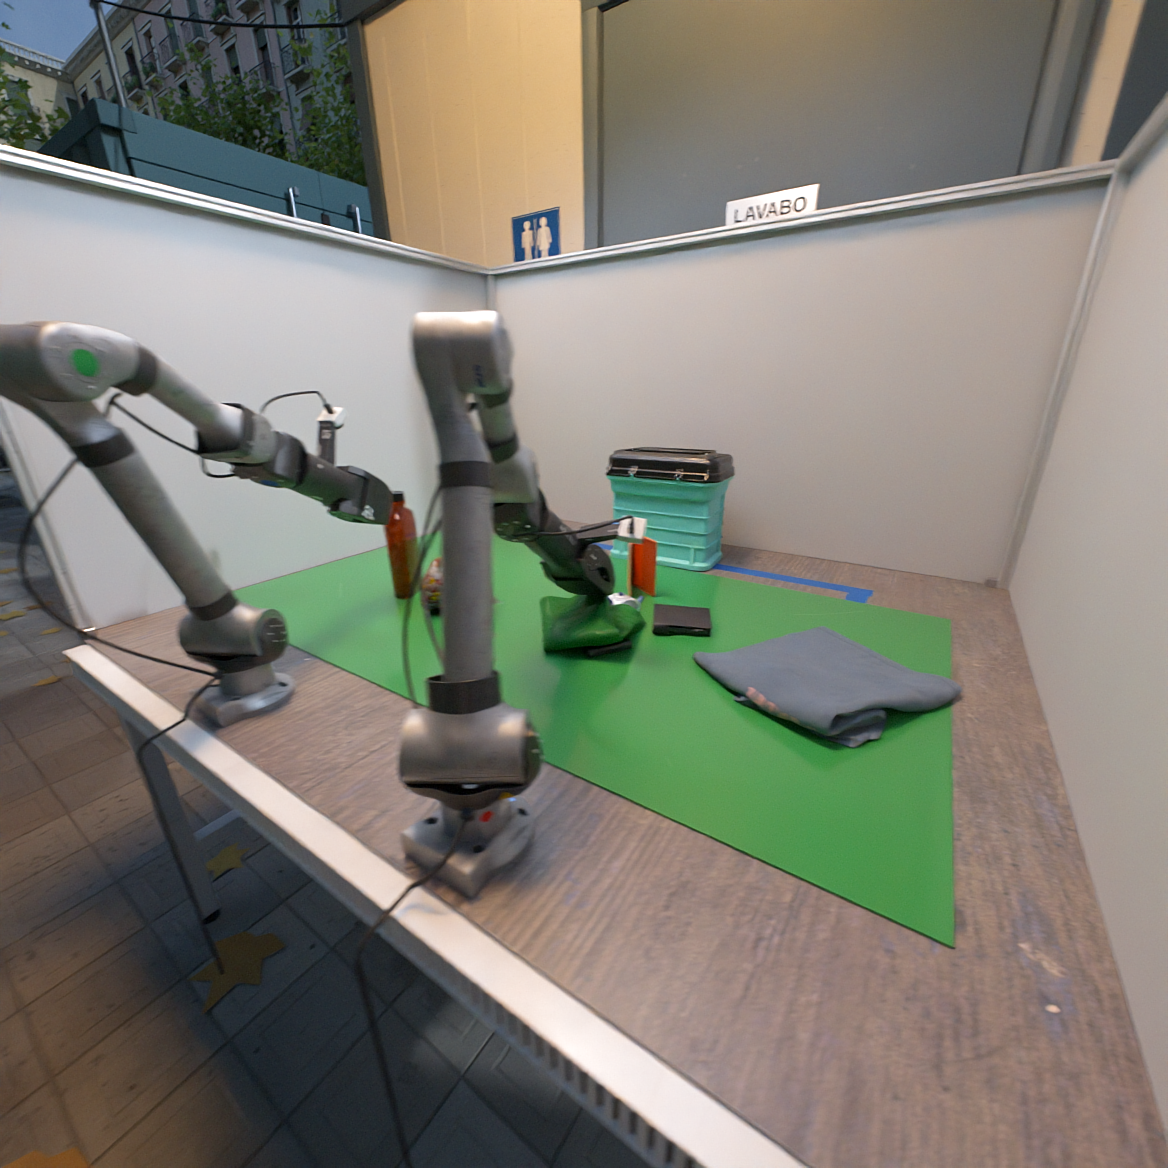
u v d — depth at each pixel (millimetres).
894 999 365
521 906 433
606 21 1353
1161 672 410
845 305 1101
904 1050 337
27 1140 834
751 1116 307
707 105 1284
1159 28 878
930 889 441
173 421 982
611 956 394
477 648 446
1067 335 929
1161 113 652
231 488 1085
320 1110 864
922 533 1150
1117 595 525
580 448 1571
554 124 1518
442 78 1676
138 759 635
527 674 777
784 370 1202
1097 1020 352
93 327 481
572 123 1489
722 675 735
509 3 1487
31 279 802
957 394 1044
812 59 1148
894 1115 307
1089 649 569
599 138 1448
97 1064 927
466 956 398
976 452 1055
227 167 3252
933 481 1110
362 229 4018
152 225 907
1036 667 755
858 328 1101
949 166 1077
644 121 1374
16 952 1112
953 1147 294
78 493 890
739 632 901
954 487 1093
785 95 1193
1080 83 955
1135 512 525
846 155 1164
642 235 1464
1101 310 823
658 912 427
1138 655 454
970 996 366
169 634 923
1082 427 787
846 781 561
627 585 1108
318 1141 828
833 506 1233
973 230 960
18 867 1311
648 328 1347
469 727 439
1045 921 417
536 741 462
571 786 562
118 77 2914
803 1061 332
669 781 564
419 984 1045
